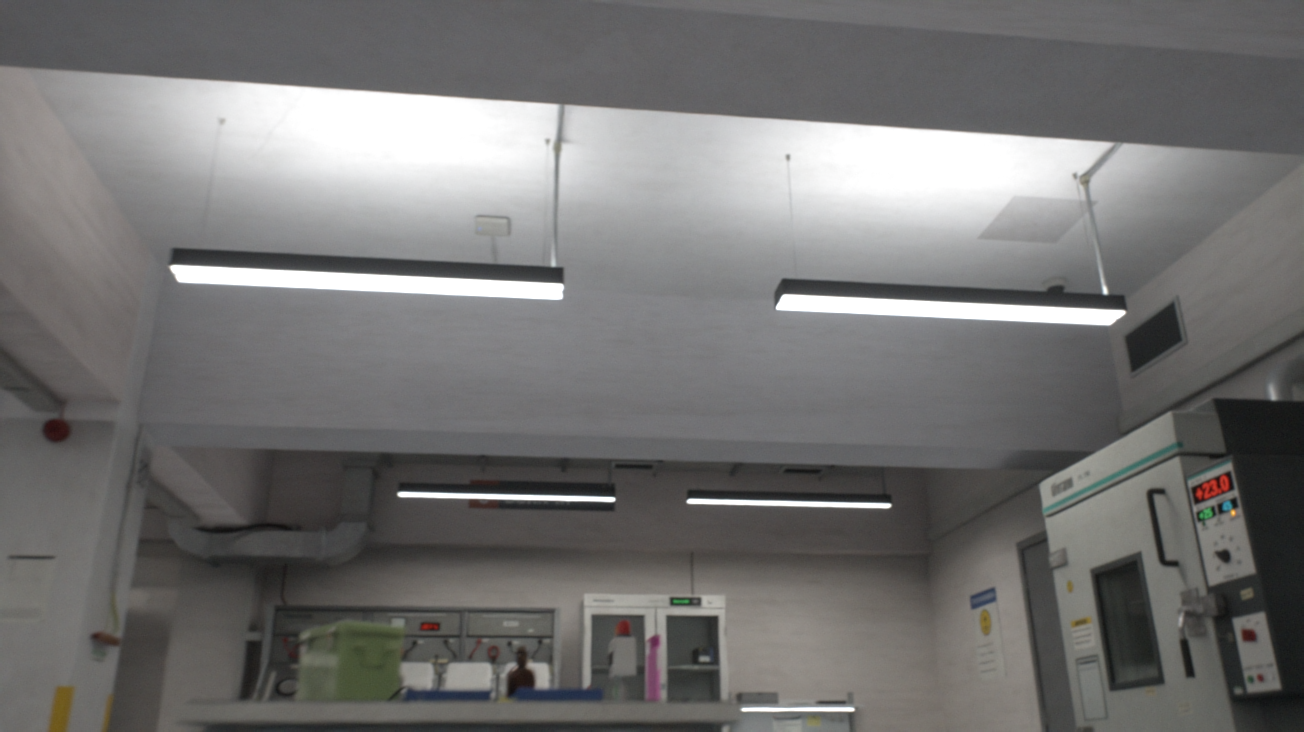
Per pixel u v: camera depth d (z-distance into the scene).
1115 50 2.456
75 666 4.363
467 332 5.320
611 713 1.700
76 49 2.423
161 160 4.301
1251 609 3.017
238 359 5.117
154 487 5.979
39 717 4.257
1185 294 5.139
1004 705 6.857
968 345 5.659
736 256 5.137
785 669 7.790
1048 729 6.293
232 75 2.517
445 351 5.268
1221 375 4.776
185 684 7.006
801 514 8.089
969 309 4.128
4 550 4.473
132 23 2.341
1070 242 5.029
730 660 7.763
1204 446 3.397
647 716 1.705
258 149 4.231
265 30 2.367
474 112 4.008
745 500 6.987
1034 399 5.590
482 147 4.231
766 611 7.930
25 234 3.796
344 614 7.235
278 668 7.021
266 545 7.130
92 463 4.652
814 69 2.513
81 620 4.413
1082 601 3.916
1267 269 4.577
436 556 7.769
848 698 7.676
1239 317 4.744
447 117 4.037
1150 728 3.471
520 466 7.822
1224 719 3.113
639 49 2.439
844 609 8.012
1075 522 3.987
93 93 3.878
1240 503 3.078
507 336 5.340
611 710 1.701
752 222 4.822
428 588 7.678
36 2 2.276
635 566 7.930
